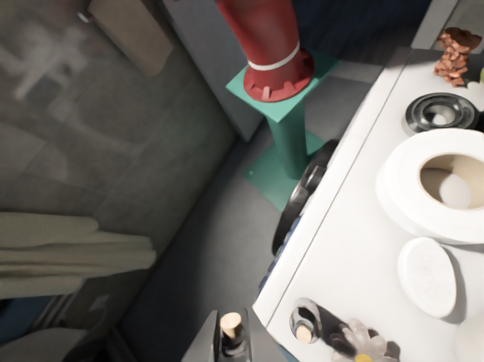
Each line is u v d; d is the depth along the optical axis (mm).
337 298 296
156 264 1376
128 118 816
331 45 1541
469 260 263
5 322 683
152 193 1085
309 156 1266
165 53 742
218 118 1262
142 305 1303
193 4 720
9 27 493
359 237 314
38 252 625
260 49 442
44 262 652
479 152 258
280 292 324
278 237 571
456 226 240
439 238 256
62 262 694
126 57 720
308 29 1686
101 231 855
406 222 275
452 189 296
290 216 535
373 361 242
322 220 347
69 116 660
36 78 565
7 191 616
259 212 1259
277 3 372
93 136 741
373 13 1514
